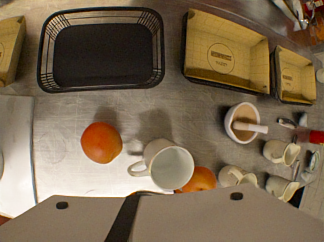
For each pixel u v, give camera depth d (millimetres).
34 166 303
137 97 353
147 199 75
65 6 291
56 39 293
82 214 58
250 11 415
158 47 355
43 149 308
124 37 331
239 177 326
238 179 329
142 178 368
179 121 380
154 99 362
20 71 279
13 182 278
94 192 343
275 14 446
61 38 296
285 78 460
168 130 375
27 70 284
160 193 382
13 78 264
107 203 70
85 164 334
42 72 295
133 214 58
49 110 306
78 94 321
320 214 677
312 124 533
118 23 325
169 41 360
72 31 300
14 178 279
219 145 412
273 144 407
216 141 408
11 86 275
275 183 422
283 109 470
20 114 278
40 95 298
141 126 359
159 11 348
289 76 464
